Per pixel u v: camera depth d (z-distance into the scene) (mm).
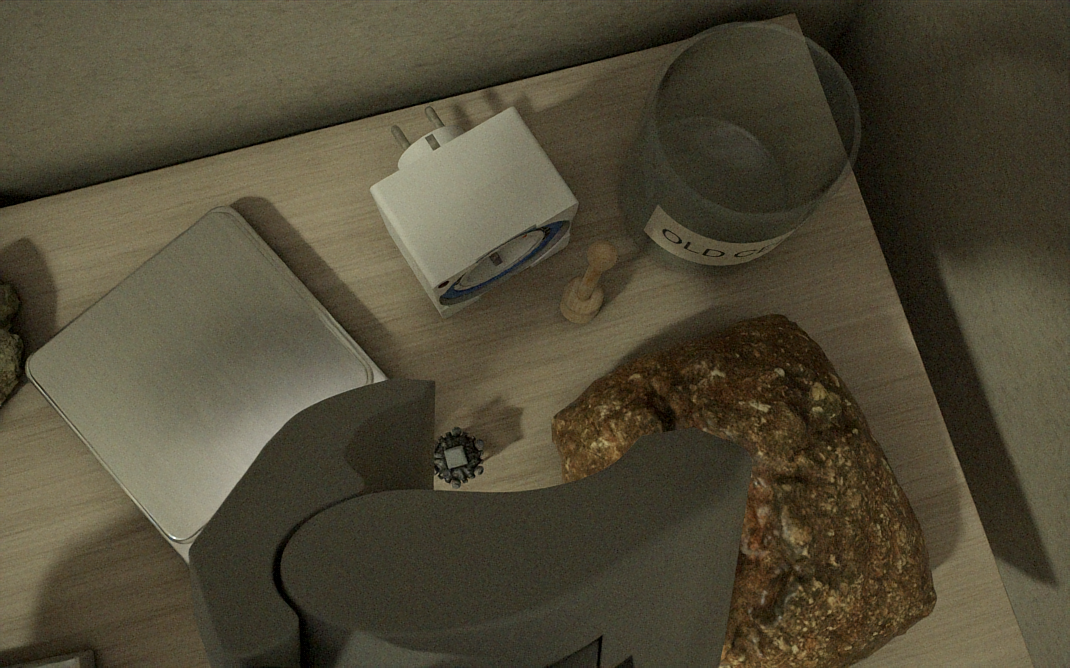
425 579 140
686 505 167
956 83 465
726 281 458
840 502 357
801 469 357
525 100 470
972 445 548
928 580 383
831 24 546
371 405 206
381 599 134
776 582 355
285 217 454
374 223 455
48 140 420
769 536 350
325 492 163
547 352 447
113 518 424
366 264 451
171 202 452
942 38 466
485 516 158
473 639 130
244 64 403
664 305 454
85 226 448
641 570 151
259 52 397
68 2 328
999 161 448
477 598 136
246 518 153
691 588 168
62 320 440
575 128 469
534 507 162
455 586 138
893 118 533
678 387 376
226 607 131
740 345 392
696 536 163
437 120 424
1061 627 508
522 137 387
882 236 586
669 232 405
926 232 532
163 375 416
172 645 415
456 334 447
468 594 137
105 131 427
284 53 404
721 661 363
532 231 402
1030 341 464
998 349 493
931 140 501
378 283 450
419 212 379
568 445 392
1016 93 422
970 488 564
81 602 417
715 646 197
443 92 488
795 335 403
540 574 143
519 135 387
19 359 431
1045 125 409
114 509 425
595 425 386
